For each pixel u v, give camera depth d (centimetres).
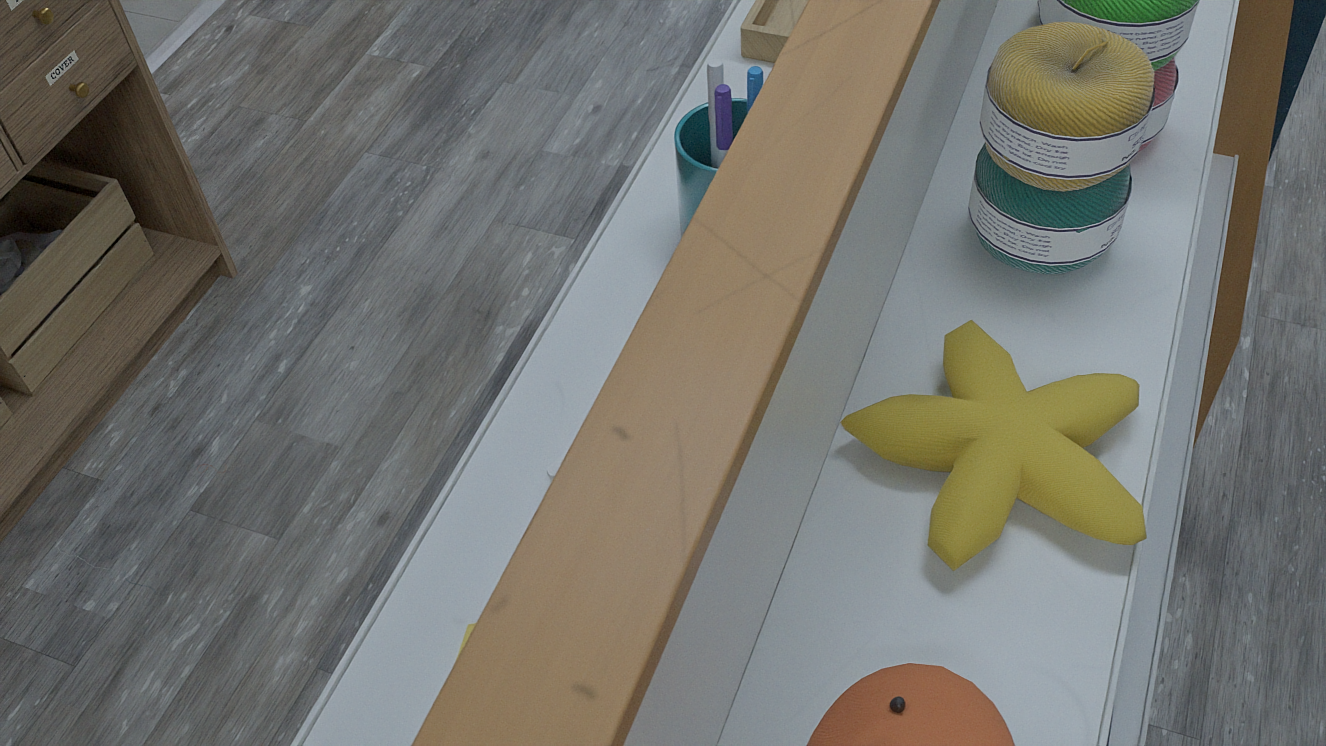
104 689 196.2
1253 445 213.1
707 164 93.7
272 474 221.0
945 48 87.1
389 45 299.8
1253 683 186.2
